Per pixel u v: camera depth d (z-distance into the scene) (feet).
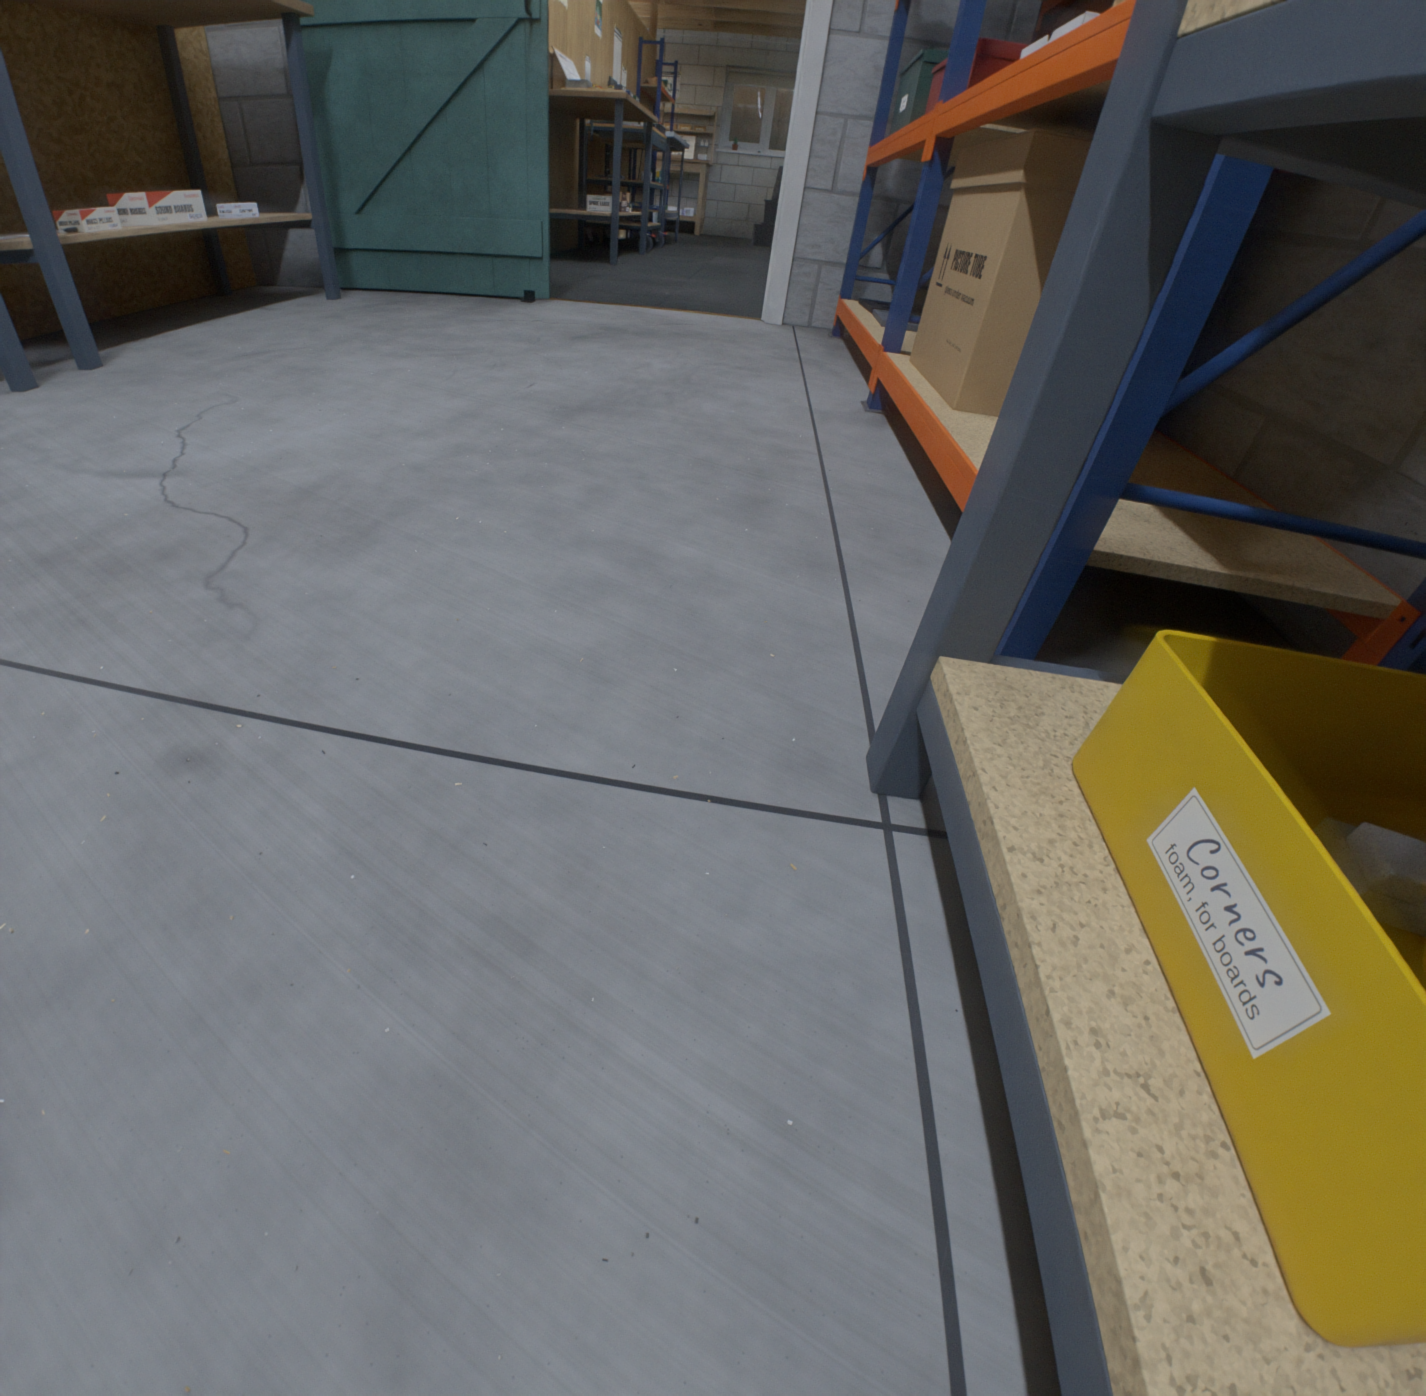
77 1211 0.766
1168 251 0.793
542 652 1.920
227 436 3.253
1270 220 2.543
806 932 1.246
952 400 3.081
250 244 7.637
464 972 1.131
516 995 1.106
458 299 7.393
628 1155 0.917
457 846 1.350
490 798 1.463
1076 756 1.010
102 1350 0.651
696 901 1.288
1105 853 0.892
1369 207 2.025
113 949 1.083
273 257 7.710
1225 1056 0.609
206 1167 0.839
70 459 2.924
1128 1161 0.570
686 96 24.641
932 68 4.489
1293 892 0.572
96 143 5.356
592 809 1.461
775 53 23.235
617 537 2.560
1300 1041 0.527
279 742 1.544
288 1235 0.789
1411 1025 0.430
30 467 2.829
